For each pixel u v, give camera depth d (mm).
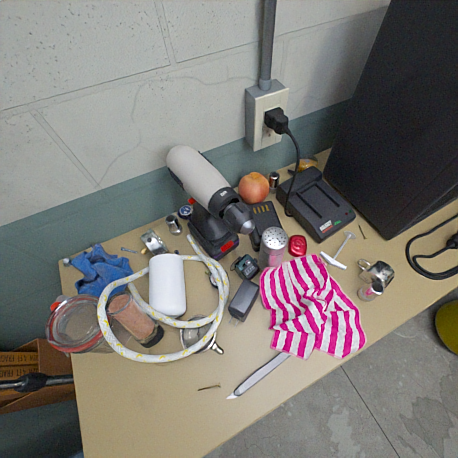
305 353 422
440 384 1150
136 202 521
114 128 376
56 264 555
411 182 425
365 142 473
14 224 425
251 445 1053
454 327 1102
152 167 468
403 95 373
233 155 548
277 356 426
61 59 284
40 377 495
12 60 266
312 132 618
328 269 518
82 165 398
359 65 514
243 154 561
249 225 320
